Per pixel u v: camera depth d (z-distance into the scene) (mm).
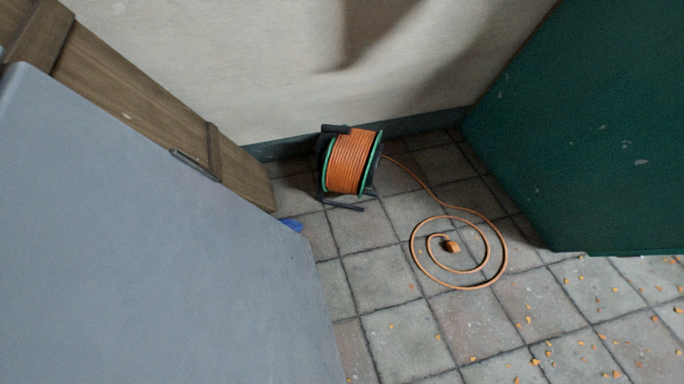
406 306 622
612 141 474
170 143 386
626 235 502
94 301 69
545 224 684
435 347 577
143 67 422
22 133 65
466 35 522
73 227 70
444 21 475
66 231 68
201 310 114
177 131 416
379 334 591
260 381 147
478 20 492
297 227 698
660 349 574
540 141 619
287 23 407
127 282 81
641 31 391
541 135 611
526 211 735
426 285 648
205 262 130
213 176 169
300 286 344
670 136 397
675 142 394
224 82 491
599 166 509
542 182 651
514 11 491
